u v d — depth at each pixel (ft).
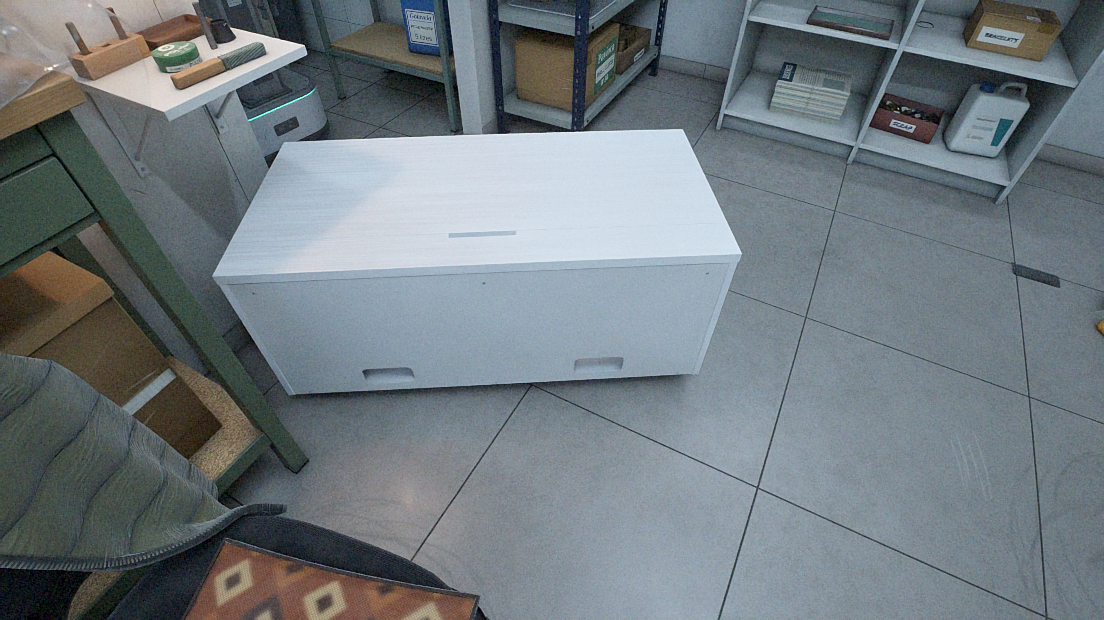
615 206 3.811
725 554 3.631
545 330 3.909
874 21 6.402
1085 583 3.464
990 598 3.416
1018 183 6.810
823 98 7.006
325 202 3.830
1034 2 6.203
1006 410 4.422
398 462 4.089
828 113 7.112
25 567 1.538
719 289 3.714
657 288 3.664
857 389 4.572
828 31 6.213
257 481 3.967
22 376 1.604
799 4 6.840
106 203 2.211
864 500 3.891
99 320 2.636
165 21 3.304
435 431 4.277
